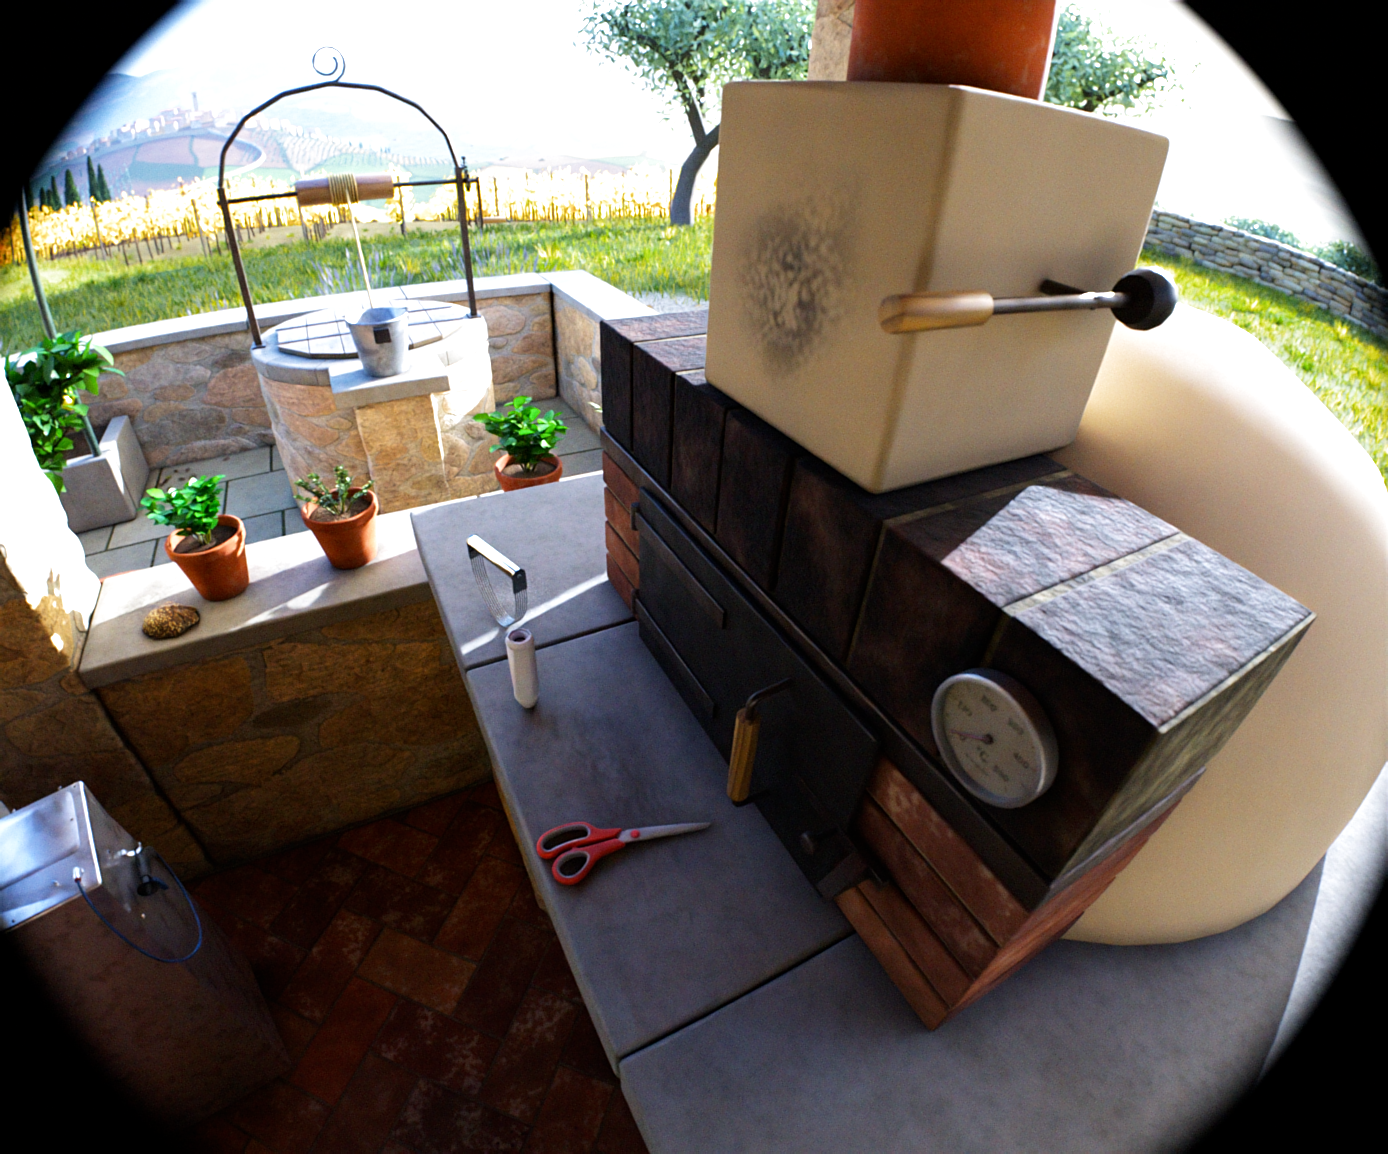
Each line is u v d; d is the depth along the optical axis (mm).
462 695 1797
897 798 593
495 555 1036
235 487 3389
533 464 1684
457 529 1348
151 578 1494
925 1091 590
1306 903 727
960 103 383
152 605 1415
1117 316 512
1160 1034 620
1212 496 601
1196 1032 616
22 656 1168
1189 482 610
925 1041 629
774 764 769
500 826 1894
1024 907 482
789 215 553
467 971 1558
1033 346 542
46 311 2458
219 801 1605
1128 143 463
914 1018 647
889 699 572
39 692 1222
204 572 1367
